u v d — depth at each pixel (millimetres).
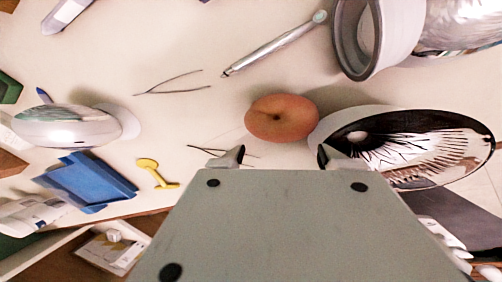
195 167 303
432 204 304
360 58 160
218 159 106
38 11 208
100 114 222
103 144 234
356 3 127
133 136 285
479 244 333
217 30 183
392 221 55
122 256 687
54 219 418
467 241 335
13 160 387
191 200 72
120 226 714
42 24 201
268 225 58
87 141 210
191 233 58
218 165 100
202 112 240
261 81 202
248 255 50
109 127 224
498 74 158
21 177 451
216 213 65
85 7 190
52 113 188
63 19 197
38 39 228
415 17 93
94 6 193
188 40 193
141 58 215
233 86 212
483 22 88
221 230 58
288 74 192
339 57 167
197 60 203
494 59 153
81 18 203
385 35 94
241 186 76
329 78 187
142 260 52
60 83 261
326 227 56
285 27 170
